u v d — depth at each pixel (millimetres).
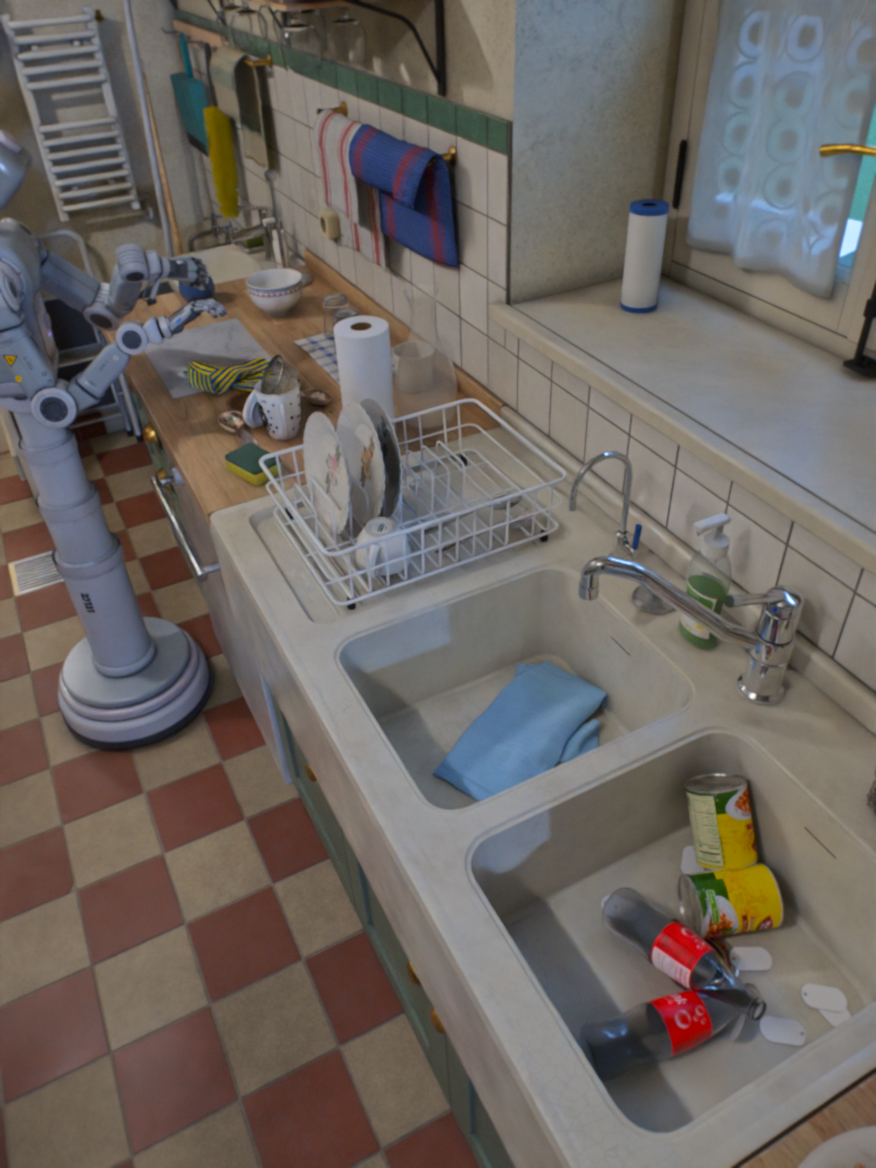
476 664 1422
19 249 1658
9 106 2888
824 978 1036
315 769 1335
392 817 1026
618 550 1366
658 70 1470
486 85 1439
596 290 1628
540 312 1558
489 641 1409
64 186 3087
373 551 1339
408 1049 1684
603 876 1153
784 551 1149
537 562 1392
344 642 1270
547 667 1449
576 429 1511
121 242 3273
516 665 1463
